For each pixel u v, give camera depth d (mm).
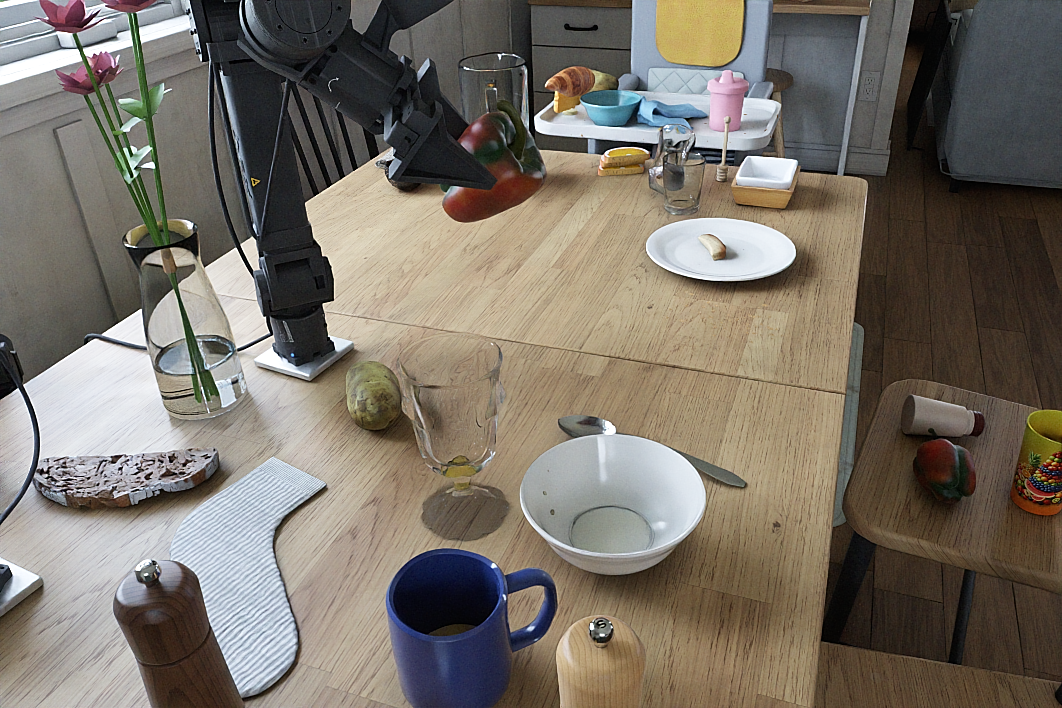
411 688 594
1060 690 929
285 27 547
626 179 1521
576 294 1154
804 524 766
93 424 929
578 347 1037
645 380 971
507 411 927
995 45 3075
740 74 2050
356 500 811
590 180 1522
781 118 3258
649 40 2092
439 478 835
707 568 724
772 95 3234
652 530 747
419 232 1347
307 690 633
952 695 944
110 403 963
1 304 1461
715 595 699
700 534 759
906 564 1734
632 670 445
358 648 664
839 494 1916
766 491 805
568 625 677
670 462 761
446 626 659
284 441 893
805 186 1467
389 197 1480
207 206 1898
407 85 633
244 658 653
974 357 2384
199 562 740
